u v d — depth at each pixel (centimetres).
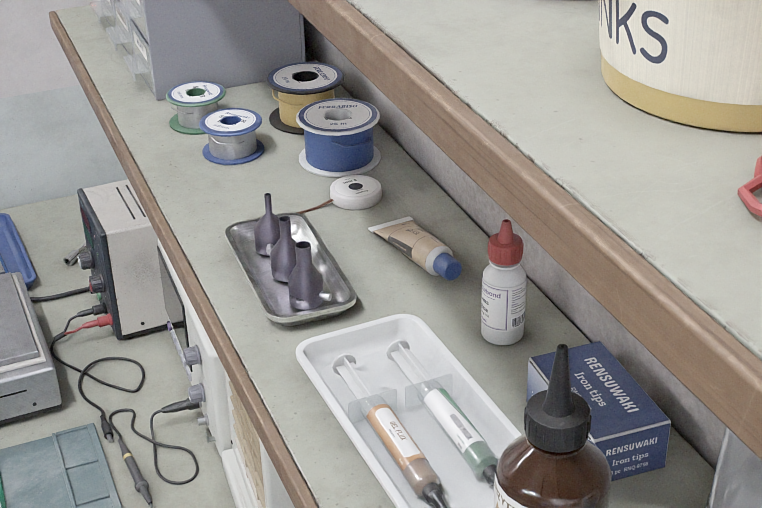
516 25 47.9
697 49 38.0
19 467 131.1
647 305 32.0
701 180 36.6
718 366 29.5
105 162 187.9
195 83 113.7
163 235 96.3
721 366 29.4
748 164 37.4
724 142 38.8
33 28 173.7
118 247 144.0
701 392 30.5
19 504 126.2
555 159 38.0
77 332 152.9
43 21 173.8
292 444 74.1
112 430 136.4
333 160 103.4
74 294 160.3
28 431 136.5
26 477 129.7
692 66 38.4
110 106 117.0
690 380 30.8
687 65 38.5
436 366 79.5
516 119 40.5
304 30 129.0
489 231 95.3
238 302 87.5
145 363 147.0
